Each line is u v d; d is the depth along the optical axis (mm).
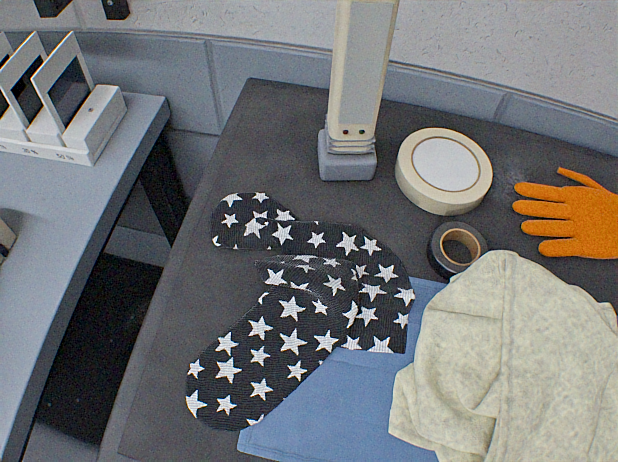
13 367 445
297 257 421
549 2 410
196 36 566
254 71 601
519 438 314
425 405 340
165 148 796
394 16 319
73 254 524
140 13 544
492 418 341
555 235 451
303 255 433
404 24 489
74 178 585
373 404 367
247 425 354
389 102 562
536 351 348
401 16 480
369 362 386
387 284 415
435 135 496
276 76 602
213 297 416
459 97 560
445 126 538
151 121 643
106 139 613
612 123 517
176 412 360
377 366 384
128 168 604
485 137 532
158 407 361
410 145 486
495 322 374
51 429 1013
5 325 471
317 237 437
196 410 359
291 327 397
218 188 481
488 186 461
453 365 367
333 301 387
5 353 453
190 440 348
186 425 355
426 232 458
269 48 562
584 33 426
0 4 552
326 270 399
